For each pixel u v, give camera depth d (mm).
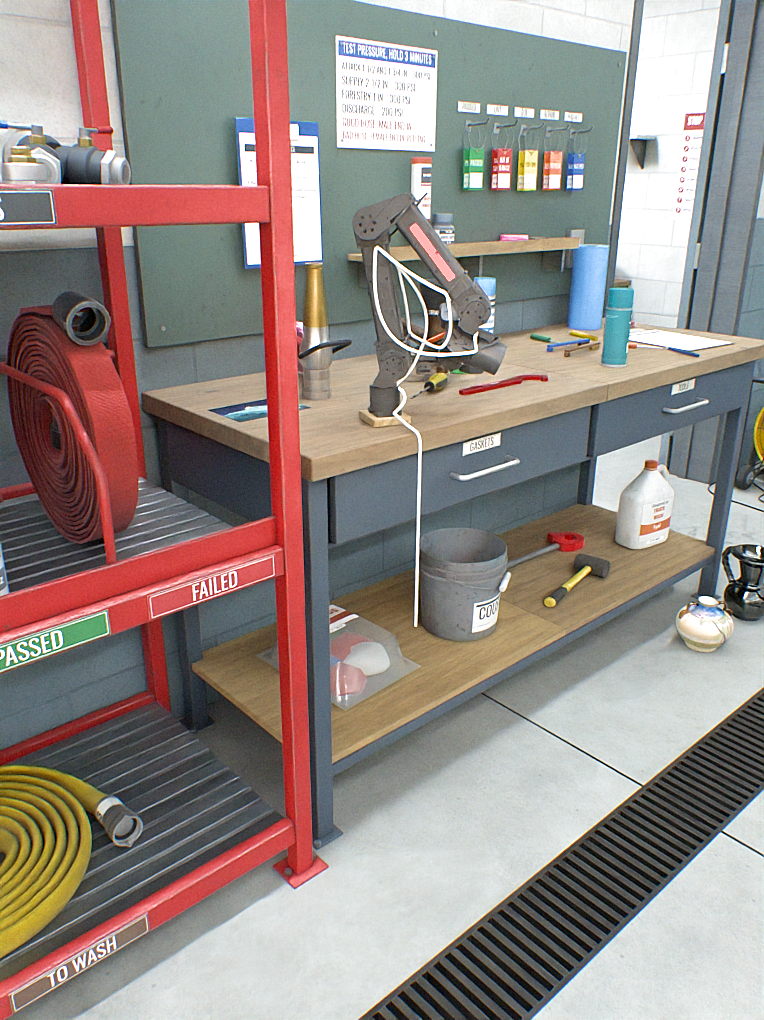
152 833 1652
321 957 1539
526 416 1813
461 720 2223
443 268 1523
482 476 1816
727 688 2375
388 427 1621
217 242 1886
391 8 2023
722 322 3754
